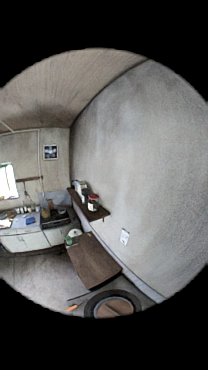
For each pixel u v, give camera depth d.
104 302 0.242
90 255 0.749
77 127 1.096
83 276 0.488
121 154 0.489
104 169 0.666
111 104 0.452
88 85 0.412
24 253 0.972
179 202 0.235
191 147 0.165
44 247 1.244
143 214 0.402
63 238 1.474
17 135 0.972
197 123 0.110
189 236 0.172
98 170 0.747
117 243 0.628
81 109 0.844
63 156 1.623
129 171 0.458
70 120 1.159
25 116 0.665
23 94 0.286
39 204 1.567
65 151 1.615
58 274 0.814
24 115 0.632
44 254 1.147
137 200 0.433
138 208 0.430
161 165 0.294
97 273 0.531
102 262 0.661
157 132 0.272
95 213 0.667
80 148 1.065
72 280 0.758
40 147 1.317
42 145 1.327
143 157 0.366
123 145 0.461
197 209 0.163
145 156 0.356
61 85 0.361
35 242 1.118
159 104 0.207
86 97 0.595
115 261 0.666
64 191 1.829
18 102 0.350
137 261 0.423
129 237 0.501
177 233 0.227
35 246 1.125
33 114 0.699
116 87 0.355
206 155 0.119
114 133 0.503
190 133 0.151
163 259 0.257
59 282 0.664
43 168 1.463
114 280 0.505
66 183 1.813
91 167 0.856
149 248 0.353
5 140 0.845
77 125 1.089
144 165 0.370
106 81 0.360
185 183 0.211
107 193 0.675
